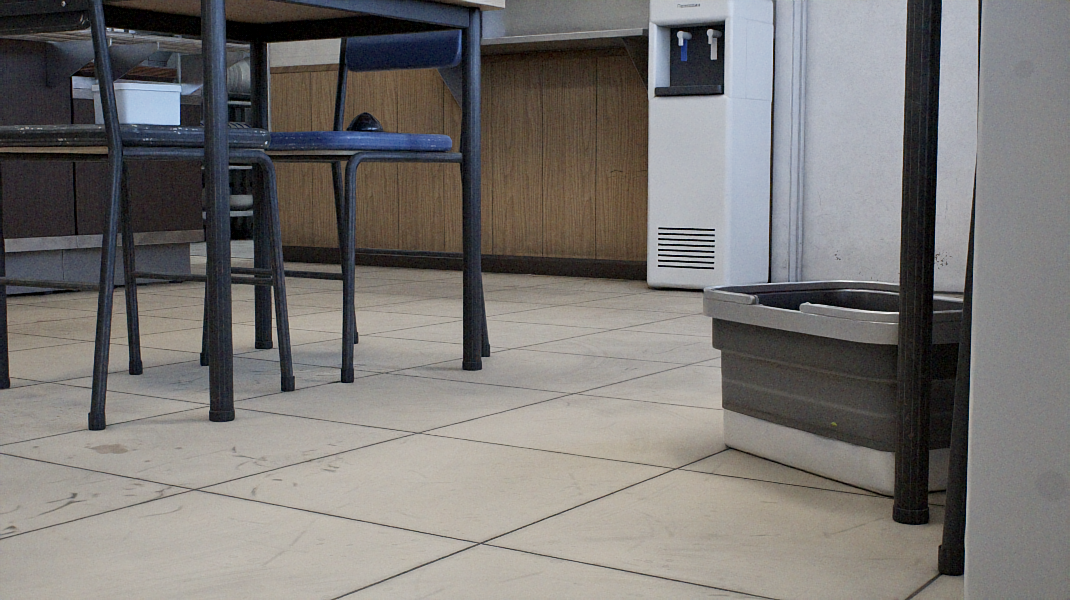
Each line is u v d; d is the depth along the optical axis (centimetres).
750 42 449.5
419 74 553.0
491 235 539.1
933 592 132.2
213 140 216.3
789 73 463.5
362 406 235.0
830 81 465.0
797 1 463.1
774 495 171.2
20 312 388.1
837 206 467.0
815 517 160.4
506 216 534.4
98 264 458.2
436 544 148.7
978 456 53.5
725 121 441.3
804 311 176.1
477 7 270.7
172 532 153.6
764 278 468.5
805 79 470.0
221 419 220.4
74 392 249.6
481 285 294.4
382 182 568.1
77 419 222.8
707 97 444.4
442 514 161.6
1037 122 51.3
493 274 529.7
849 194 464.3
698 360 291.9
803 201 473.8
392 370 277.0
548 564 141.2
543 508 164.5
